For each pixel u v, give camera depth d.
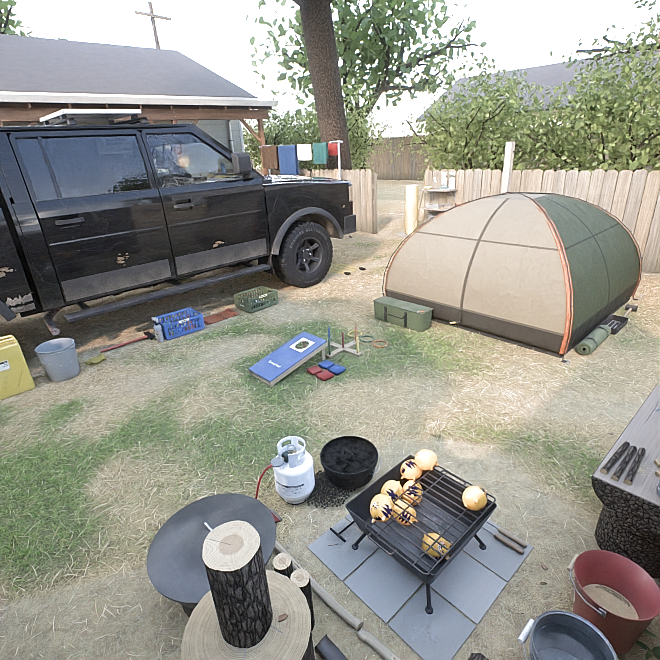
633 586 1.532
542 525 1.985
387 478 1.993
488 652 1.509
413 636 1.565
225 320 4.585
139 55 12.786
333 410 2.929
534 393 2.988
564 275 3.278
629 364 3.285
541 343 3.488
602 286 3.693
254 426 2.811
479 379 3.197
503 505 2.105
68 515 2.199
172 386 3.347
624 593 1.560
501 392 3.019
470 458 2.424
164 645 1.591
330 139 8.839
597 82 6.681
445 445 2.536
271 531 1.718
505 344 3.709
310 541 1.972
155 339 4.196
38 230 3.374
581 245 3.570
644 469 1.660
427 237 4.204
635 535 1.692
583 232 3.701
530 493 2.164
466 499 1.728
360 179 8.158
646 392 2.927
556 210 3.756
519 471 2.308
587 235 3.715
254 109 9.370
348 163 9.163
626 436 1.843
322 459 2.272
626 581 1.552
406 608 1.659
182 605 1.714
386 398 3.035
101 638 1.627
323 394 3.129
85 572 1.885
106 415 3.025
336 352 3.689
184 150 11.537
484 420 2.737
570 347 3.488
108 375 3.577
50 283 3.530
